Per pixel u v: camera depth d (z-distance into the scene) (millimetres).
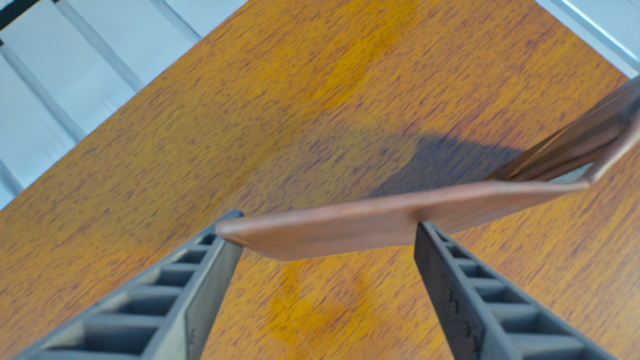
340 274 298
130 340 90
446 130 322
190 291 103
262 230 117
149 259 300
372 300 294
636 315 292
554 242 303
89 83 332
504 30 342
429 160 317
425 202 117
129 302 102
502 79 332
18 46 339
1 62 336
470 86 331
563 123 324
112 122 324
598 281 297
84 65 335
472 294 109
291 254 229
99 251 301
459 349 110
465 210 146
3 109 327
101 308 94
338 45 339
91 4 348
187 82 331
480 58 336
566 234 305
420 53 337
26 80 345
